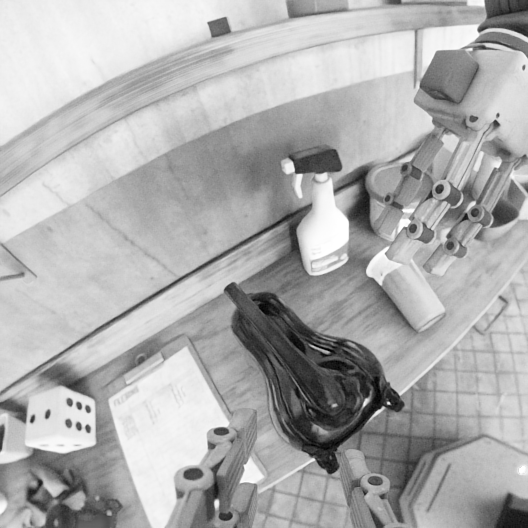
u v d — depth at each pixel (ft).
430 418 3.195
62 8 0.624
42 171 0.946
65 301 1.370
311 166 1.282
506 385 3.098
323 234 1.567
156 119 1.093
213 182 1.446
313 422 0.828
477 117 0.461
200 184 1.413
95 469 1.244
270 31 0.471
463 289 1.499
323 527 2.625
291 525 2.718
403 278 1.398
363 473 0.370
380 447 3.144
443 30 1.465
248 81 1.184
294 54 1.189
